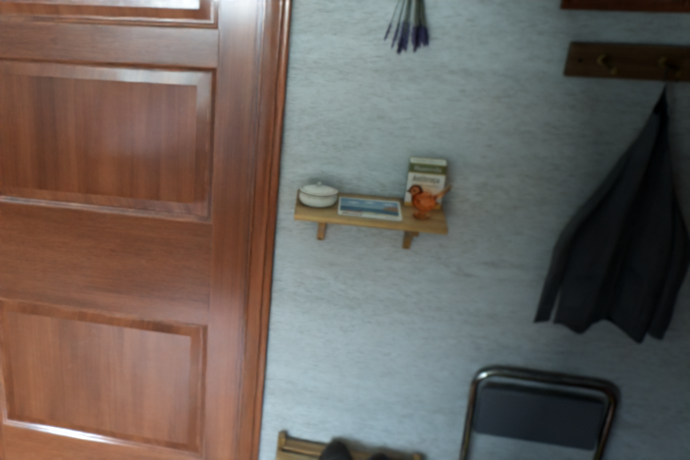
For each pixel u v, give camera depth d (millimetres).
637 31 1767
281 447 2437
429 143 1992
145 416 2719
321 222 1987
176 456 2749
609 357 2093
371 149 2038
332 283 2223
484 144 1957
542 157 1932
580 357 2115
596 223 1870
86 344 2661
